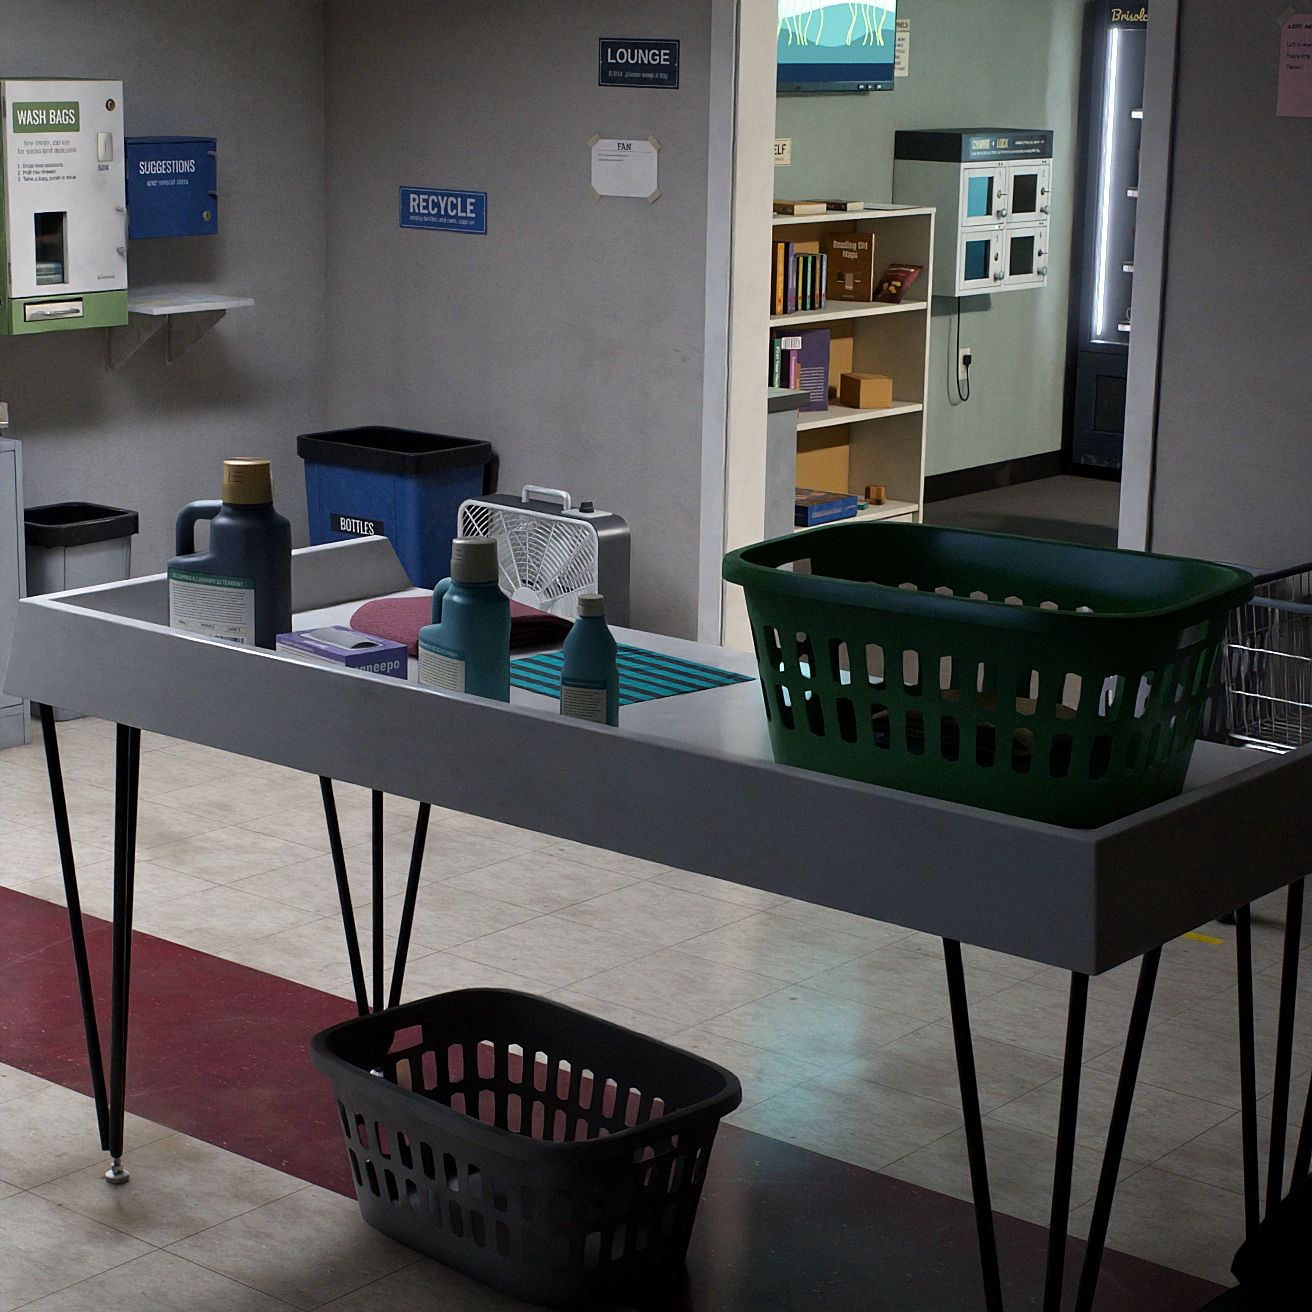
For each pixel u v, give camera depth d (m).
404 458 7.254
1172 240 6.138
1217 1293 3.949
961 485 10.520
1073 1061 3.041
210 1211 4.155
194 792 6.367
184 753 6.698
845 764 3.423
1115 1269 4.019
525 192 7.307
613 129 7.086
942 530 3.682
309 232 7.752
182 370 7.474
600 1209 4.178
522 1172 3.791
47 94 6.684
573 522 6.890
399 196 7.591
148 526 7.467
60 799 4.114
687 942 5.401
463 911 5.562
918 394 9.673
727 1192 4.257
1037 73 10.487
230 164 7.491
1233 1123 4.562
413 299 7.626
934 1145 4.449
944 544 3.681
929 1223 4.161
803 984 5.179
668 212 7.017
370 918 5.508
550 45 7.173
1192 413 6.175
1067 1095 3.055
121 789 4.014
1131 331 6.222
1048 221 10.179
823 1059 4.808
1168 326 6.178
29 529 6.842
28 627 4.036
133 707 3.897
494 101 7.324
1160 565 3.514
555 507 7.027
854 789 3.140
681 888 5.735
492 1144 3.780
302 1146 4.399
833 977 5.220
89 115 6.791
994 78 10.269
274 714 3.721
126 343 7.218
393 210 7.620
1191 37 6.030
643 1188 3.866
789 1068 4.764
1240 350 6.076
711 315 6.964
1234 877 3.181
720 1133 4.481
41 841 5.973
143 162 7.070
